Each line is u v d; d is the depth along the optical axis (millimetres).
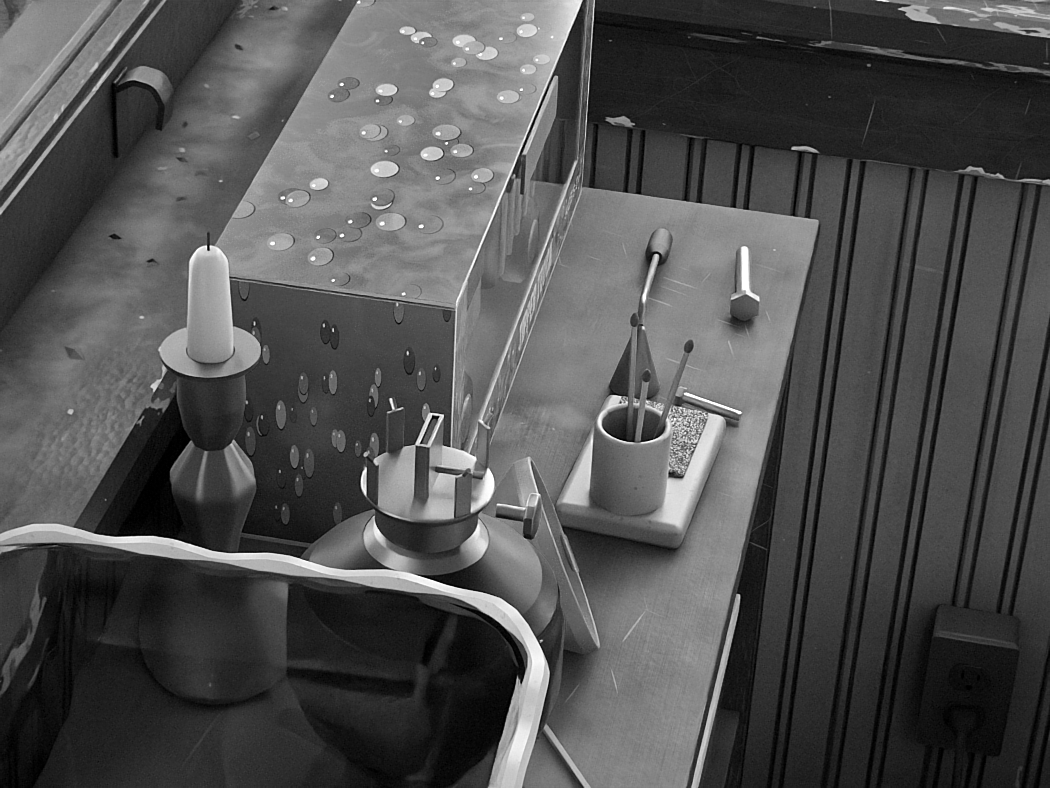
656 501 1445
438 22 1603
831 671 2235
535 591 1132
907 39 1853
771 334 1636
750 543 1874
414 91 1525
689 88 1954
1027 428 2070
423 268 1359
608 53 1953
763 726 2282
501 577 1123
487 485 1116
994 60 1848
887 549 2158
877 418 2096
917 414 2084
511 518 1114
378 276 1350
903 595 2179
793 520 2162
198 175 1596
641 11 1884
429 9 1617
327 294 1342
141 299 1475
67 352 1425
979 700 2160
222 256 1193
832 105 1938
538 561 1151
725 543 1452
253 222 1390
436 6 1621
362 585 1039
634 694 1341
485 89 1531
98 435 1362
